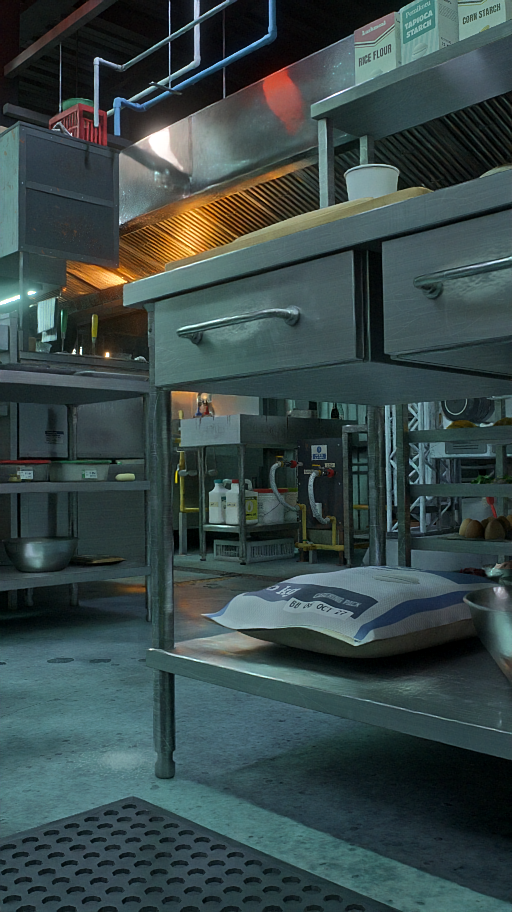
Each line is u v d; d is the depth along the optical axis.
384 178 1.318
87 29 5.594
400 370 1.196
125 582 4.087
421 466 2.667
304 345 1.155
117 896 0.992
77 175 3.552
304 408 6.154
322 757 1.511
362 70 1.785
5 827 1.213
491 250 0.945
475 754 1.508
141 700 1.918
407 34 1.682
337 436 5.312
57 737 1.645
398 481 1.888
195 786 1.376
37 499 3.353
